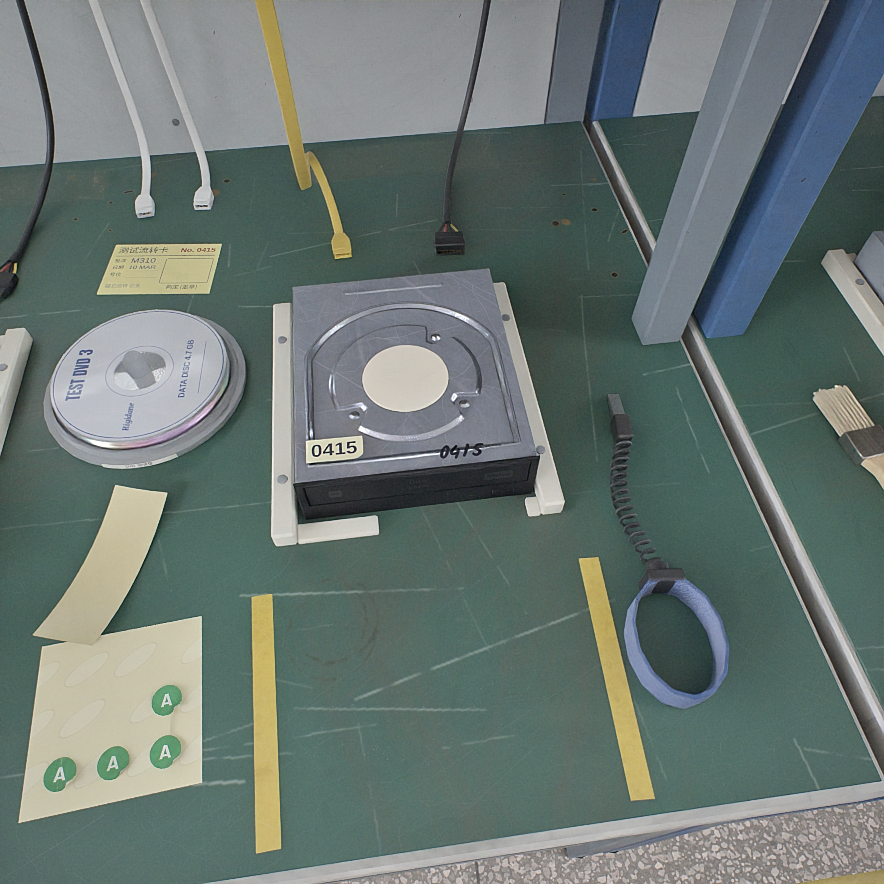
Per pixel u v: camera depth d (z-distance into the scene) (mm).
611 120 672
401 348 445
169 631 381
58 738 349
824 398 462
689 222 409
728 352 497
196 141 614
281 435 440
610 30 607
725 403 475
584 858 980
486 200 601
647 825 327
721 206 402
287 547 410
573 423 461
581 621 382
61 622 375
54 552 409
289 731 350
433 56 604
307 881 316
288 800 332
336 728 351
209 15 554
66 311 526
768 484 435
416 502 419
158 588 396
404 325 459
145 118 616
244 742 348
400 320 464
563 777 337
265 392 479
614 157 640
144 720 354
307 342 450
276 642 377
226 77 596
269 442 454
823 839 992
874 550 406
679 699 345
